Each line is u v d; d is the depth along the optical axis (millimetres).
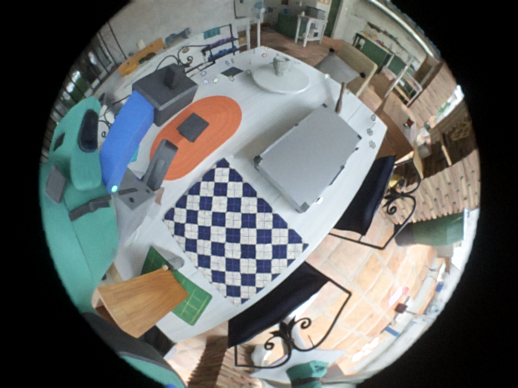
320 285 335
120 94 635
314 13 1241
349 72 731
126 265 366
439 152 381
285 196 431
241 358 569
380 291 913
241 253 408
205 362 434
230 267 394
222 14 912
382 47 1244
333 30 2288
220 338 823
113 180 69
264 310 340
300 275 399
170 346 509
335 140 445
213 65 678
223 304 358
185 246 408
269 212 442
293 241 418
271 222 434
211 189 461
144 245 402
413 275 876
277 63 455
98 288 78
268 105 562
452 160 218
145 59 648
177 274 379
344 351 216
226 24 1124
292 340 224
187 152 489
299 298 334
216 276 384
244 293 370
